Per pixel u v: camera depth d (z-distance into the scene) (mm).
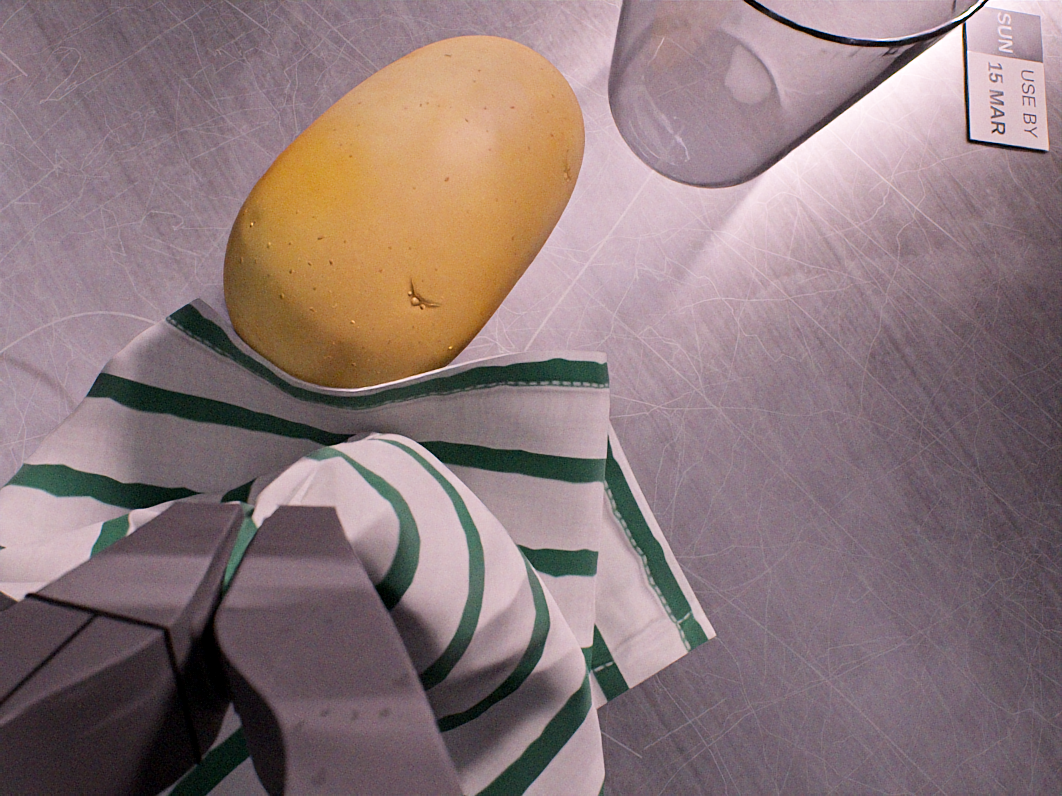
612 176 240
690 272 238
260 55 230
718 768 212
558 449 205
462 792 67
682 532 223
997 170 260
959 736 224
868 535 231
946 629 229
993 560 235
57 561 181
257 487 199
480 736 187
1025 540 238
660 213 240
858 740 219
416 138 173
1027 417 245
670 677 215
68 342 208
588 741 188
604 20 249
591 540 212
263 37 232
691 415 229
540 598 167
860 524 231
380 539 117
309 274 166
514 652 161
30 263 210
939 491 236
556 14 247
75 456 196
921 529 233
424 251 171
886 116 258
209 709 93
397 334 173
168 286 215
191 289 215
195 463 203
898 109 259
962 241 253
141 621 83
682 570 221
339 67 233
